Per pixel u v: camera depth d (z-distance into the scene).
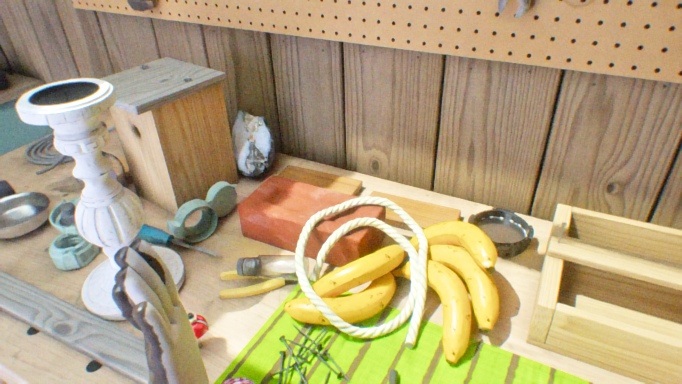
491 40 0.666
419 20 0.702
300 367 0.562
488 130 0.762
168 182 0.787
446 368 0.554
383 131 0.861
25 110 0.496
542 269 0.654
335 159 0.952
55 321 0.618
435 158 0.848
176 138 0.765
